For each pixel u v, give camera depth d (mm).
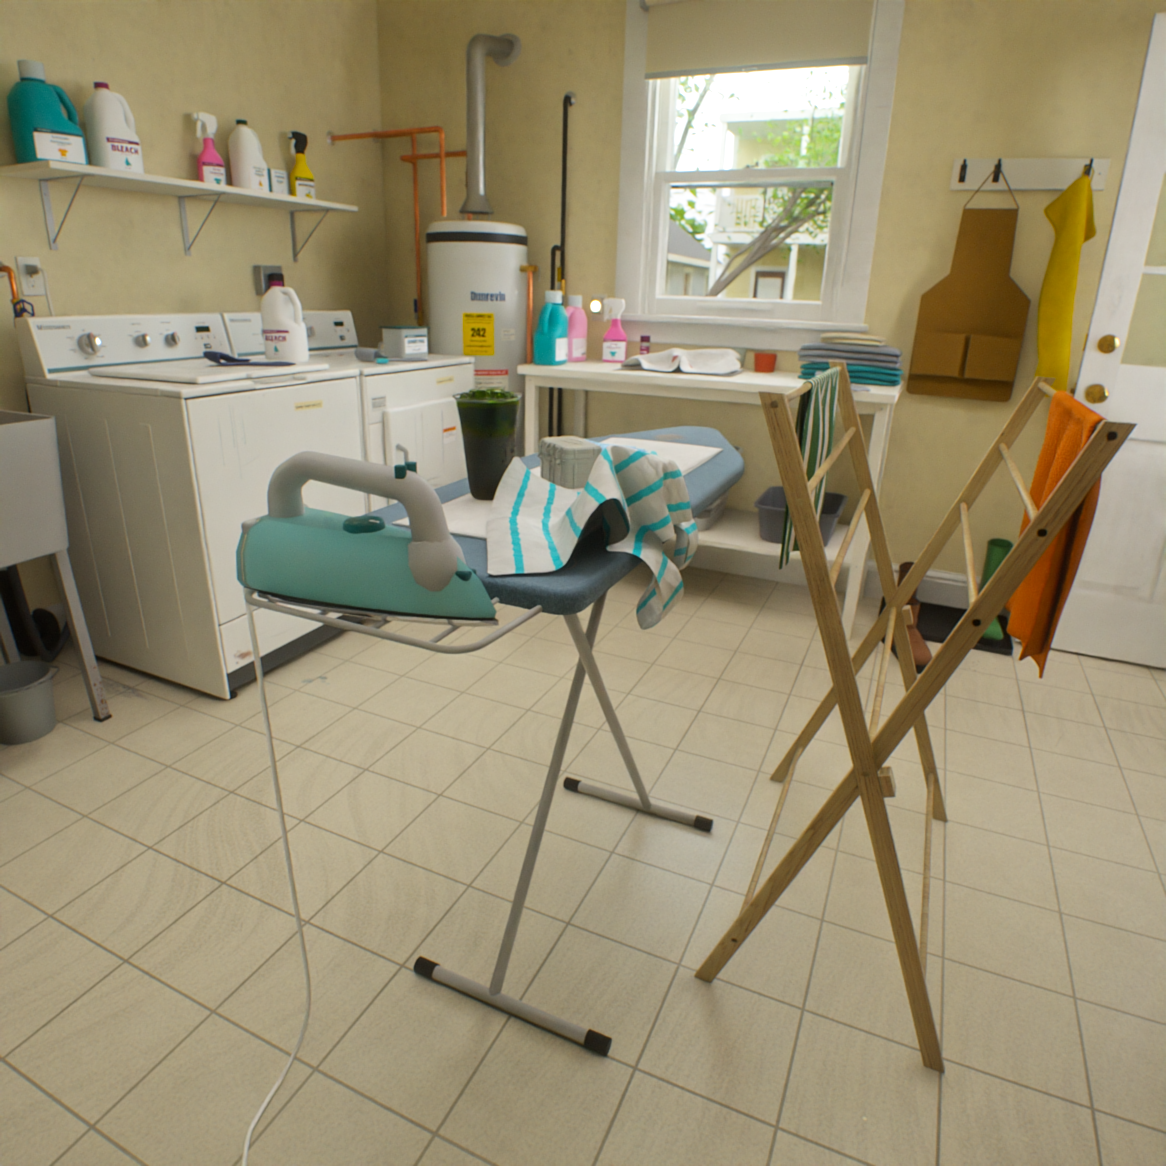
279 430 2189
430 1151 1055
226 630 2137
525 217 3304
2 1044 1169
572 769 1961
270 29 2807
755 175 2892
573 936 1441
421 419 2737
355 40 3207
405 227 3565
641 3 2762
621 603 3036
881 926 1479
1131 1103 1128
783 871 1205
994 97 2475
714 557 3418
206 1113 1089
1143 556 2499
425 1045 1214
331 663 2476
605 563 838
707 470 1312
